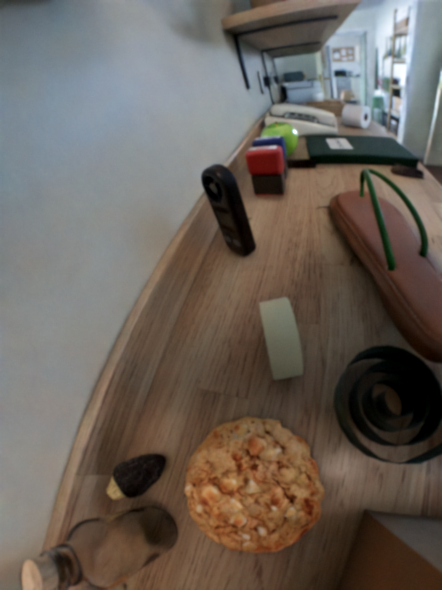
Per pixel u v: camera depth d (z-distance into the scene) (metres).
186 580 0.086
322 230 0.239
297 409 0.144
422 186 0.248
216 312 0.212
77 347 0.128
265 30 0.269
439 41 0.818
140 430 0.163
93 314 0.140
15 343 0.088
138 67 0.123
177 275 0.213
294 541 0.085
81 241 0.124
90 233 0.130
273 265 0.227
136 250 0.175
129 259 0.169
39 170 0.086
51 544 0.074
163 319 0.197
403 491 0.089
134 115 0.139
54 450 0.104
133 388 0.163
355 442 0.109
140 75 0.129
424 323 0.111
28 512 0.076
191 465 0.126
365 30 2.140
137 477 0.116
